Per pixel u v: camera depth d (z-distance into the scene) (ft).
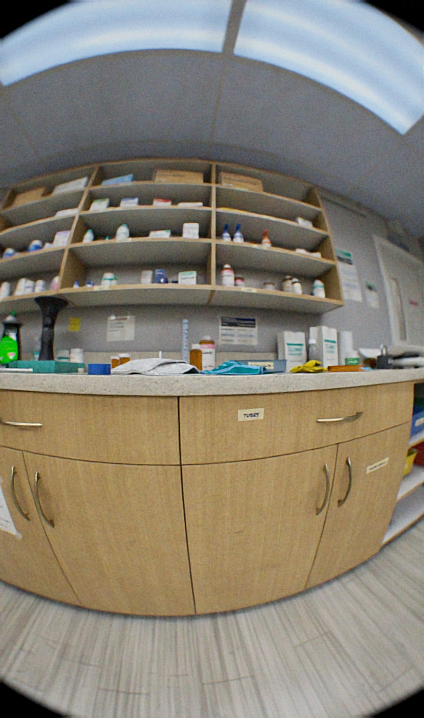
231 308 3.408
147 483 1.182
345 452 1.447
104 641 0.666
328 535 1.398
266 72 1.301
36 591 0.820
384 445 1.543
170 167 2.813
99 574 1.025
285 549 1.318
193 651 0.751
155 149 3.104
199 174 2.823
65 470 1.082
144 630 0.935
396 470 1.581
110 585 1.027
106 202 2.540
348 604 1.063
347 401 1.466
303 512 1.359
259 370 1.497
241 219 2.919
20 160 2.087
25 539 0.919
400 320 4.635
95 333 3.008
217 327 3.351
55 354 2.790
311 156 3.148
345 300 3.864
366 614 0.831
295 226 2.980
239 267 3.439
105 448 1.150
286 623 1.038
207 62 1.161
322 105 1.757
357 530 1.467
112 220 2.672
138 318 3.143
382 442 1.537
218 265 3.371
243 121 2.460
